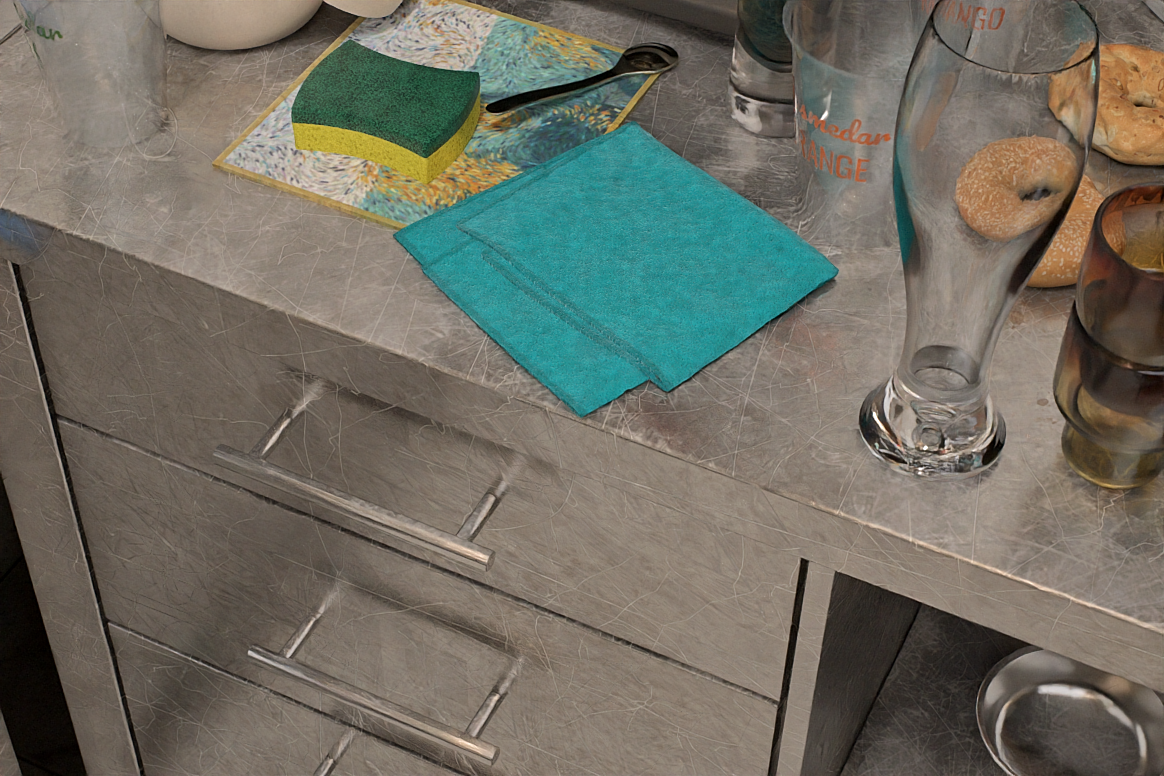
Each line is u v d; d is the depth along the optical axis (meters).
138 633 1.346
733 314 0.980
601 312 0.980
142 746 1.452
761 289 0.993
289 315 0.986
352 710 1.278
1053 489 0.913
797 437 0.933
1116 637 0.870
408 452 1.068
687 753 1.137
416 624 1.176
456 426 0.984
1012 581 0.877
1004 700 1.273
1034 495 0.910
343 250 1.019
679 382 0.952
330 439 1.092
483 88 1.113
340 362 0.992
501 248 1.007
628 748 1.161
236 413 1.117
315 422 1.088
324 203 1.042
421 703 1.233
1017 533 0.894
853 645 1.121
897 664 1.315
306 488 1.059
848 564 0.919
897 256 1.024
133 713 1.423
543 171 1.059
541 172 1.059
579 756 1.191
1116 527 0.897
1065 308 0.999
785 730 1.079
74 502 1.270
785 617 1.015
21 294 1.140
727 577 1.015
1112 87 1.084
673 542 1.016
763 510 0.921
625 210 1.034
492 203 1.037
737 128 1.096
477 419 0.972
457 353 0.967
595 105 1.104
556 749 1.198
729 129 1.095
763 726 1.086
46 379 1.193
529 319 0.980
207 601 1.270
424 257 1.012
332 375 1.002
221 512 1.192
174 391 1.130
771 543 0.934
